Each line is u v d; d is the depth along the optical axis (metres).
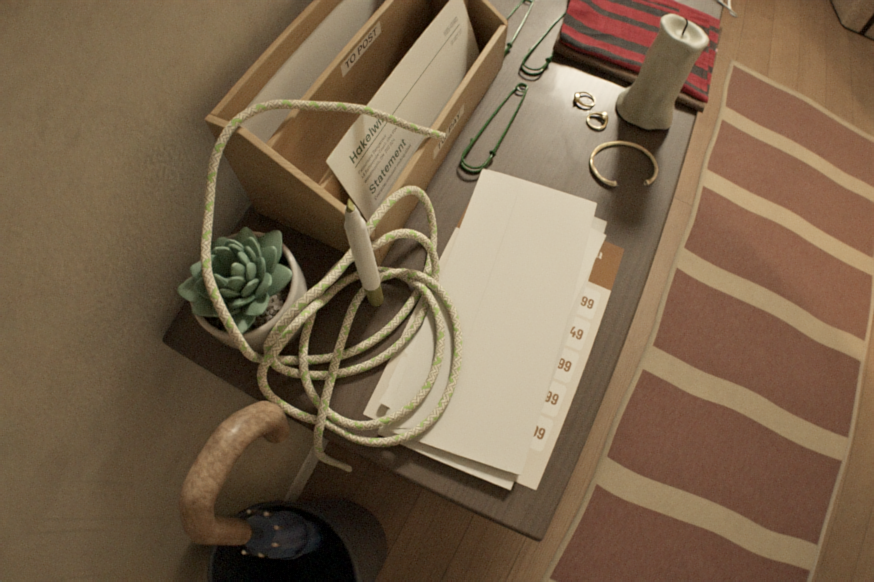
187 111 0.341
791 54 1.654
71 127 0.253
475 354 0.397
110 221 0.317
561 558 1.056
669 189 0.465
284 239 0.441
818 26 1.740
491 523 1.091
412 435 0.368
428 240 0.408
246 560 0.773
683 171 1.429
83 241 0.300
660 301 1.274
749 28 1.693
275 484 0.930
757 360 1.221
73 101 0.246
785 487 1.102
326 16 0.393
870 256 1.335
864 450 1.131
